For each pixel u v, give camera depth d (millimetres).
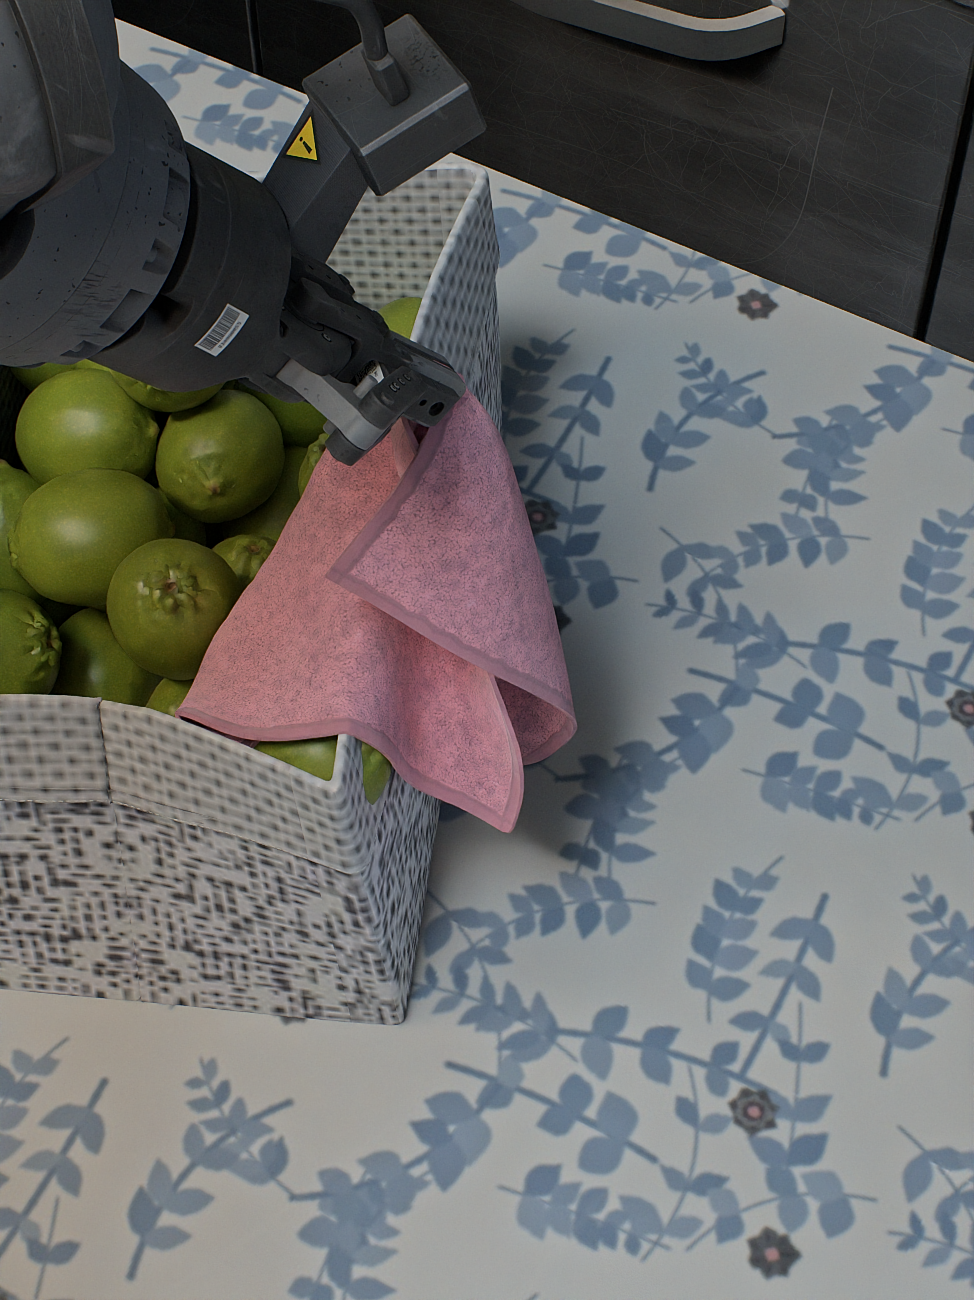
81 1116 1058
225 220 733
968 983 1092
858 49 1368
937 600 1209
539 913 1113
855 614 1205
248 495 1090
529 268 1336
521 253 1342
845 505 1243
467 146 1611
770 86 1425
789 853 1129
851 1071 1068
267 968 1056
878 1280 1015
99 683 1112
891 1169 1043
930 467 1256
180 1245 1026
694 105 1470
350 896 984
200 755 941
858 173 1441
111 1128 1055
